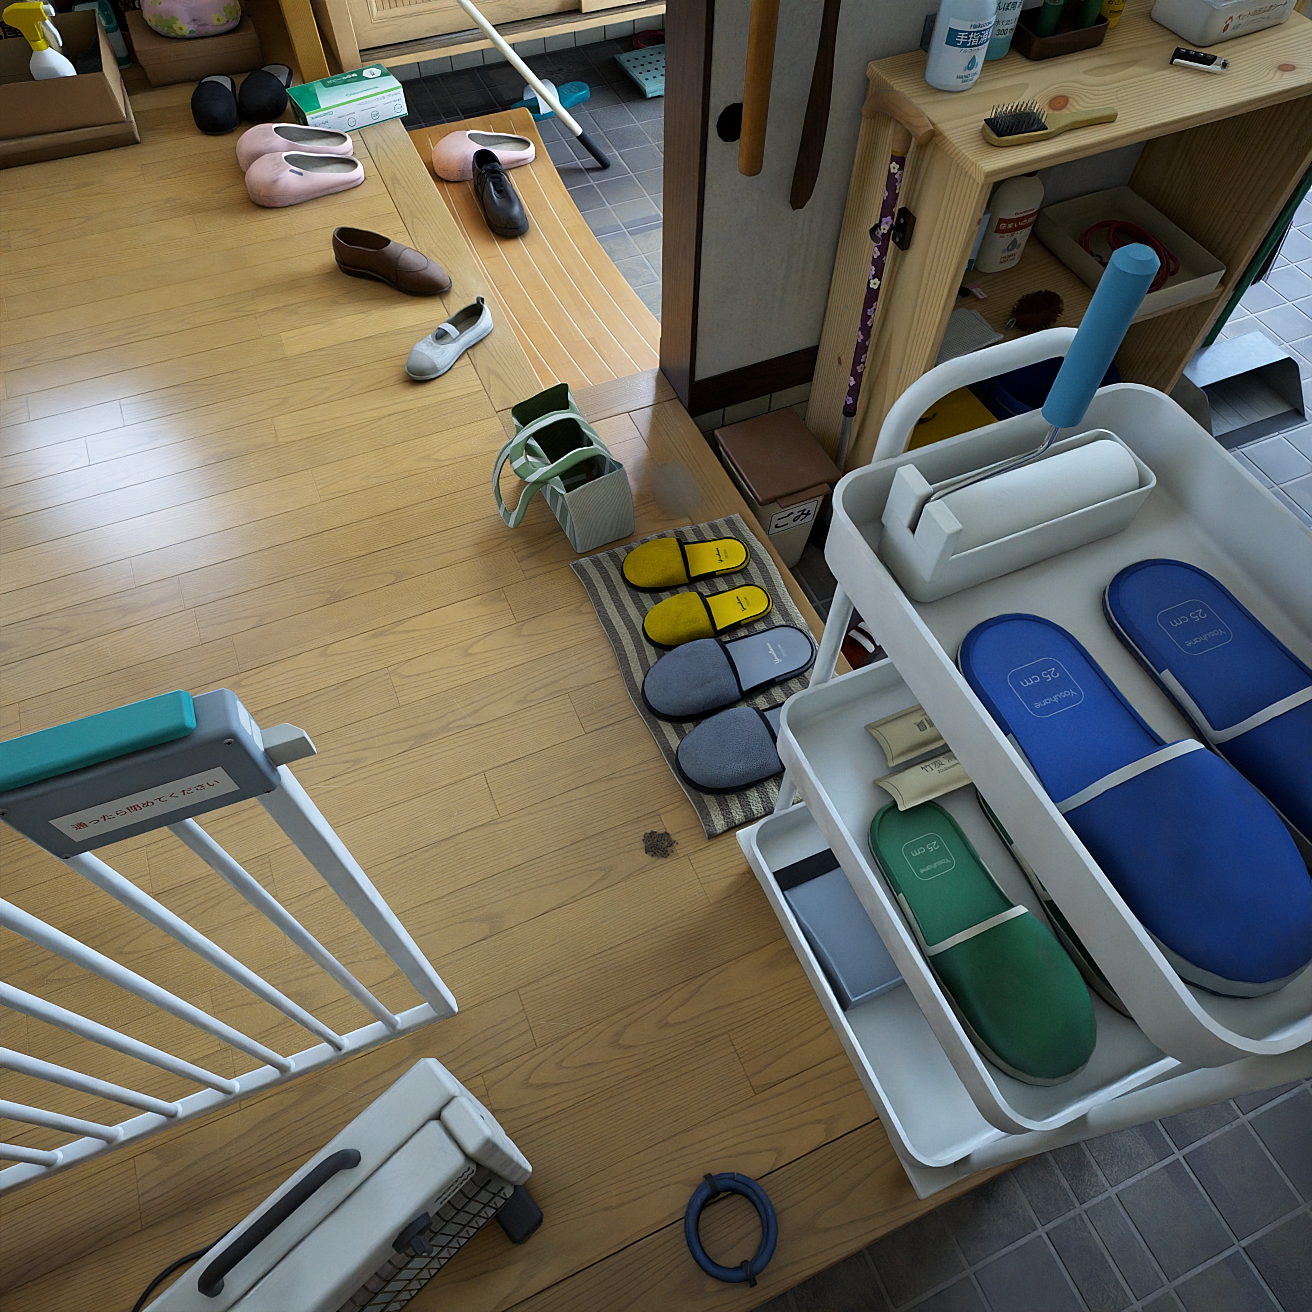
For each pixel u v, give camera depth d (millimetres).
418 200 2089
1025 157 1210
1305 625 642
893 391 1565
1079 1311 1239
